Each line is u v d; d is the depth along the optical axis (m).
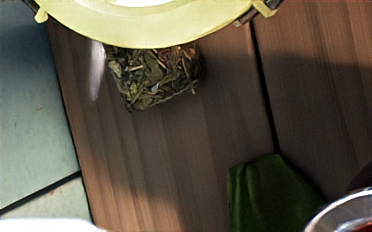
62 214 0.506
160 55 0.424
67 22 0.346
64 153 0.511
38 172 0.495
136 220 0.491
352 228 0.271
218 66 0.422
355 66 0.372
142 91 0.440
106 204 0.505
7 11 0.487
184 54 0.418
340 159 0.389
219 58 0.421
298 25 0.386
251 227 0.407
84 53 0.484
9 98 0.484
